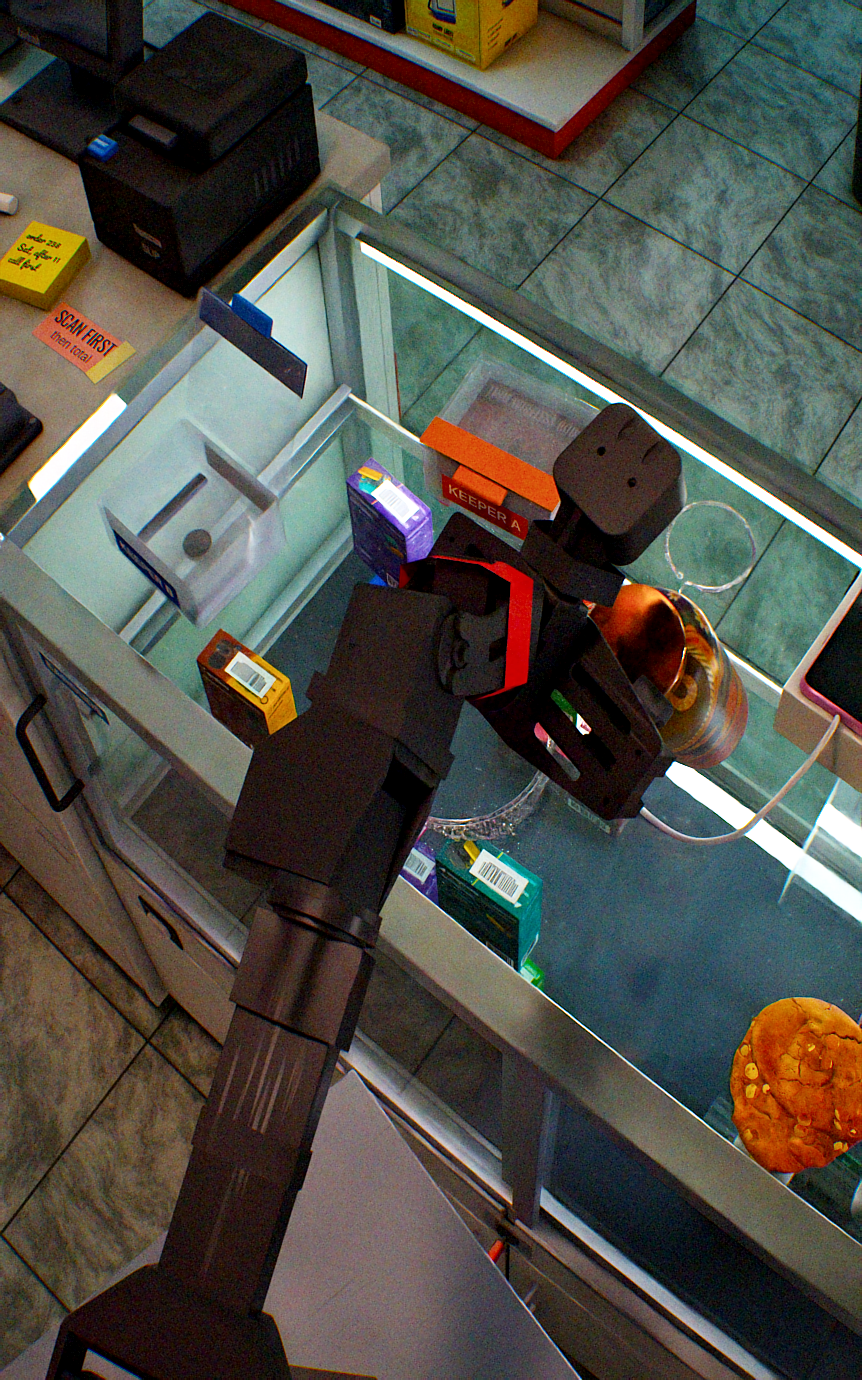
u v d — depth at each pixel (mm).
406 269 1258
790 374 2430
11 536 1122
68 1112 1839
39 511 1140
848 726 926
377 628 530
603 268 2577
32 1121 1833
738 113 2808
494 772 1496
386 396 1606
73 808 1434
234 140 1204
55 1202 1777
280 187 1296
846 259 2577
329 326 1425
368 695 520
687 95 2842
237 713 1220
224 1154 492
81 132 1391
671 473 571
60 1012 1912
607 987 1373
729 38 2951
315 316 1402
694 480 2319
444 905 1158
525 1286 1442
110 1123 1831
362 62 2929
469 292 1236
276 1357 478
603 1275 1234
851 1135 819
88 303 1276
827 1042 841
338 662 538
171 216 1186
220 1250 483
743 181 2695
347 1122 975
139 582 1355
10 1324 1693
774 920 1397
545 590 589
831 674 946
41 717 1267
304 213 1287
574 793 615
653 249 2599
